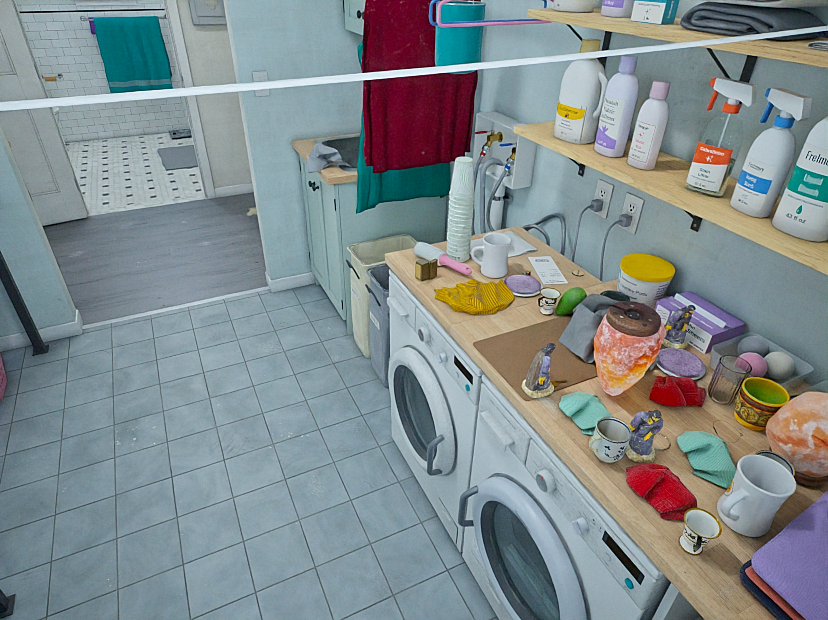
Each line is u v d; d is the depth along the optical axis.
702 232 1.468
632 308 1.151
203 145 4.268
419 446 1.914
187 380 2.612
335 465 2.198
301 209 3.106
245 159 4.482
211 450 2.251
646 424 1.053
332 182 2.427
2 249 2.543
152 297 3.224
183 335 2.914
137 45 5.408
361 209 2.433
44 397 2.497
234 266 3.555
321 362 2.743
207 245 3.799
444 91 2.167
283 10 2.548
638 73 1.536
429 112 2.175
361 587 1.777
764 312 1.360
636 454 1.082
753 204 1.135
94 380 2.600
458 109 2.238
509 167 2.075
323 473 2.161
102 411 2.428
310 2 2.581
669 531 0.957
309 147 2.782
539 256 1.821
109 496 2.054
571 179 1.889
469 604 1.737
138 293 3.258
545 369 1.189
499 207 2.252
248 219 4.176
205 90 0.261
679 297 1.486
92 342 2.849
